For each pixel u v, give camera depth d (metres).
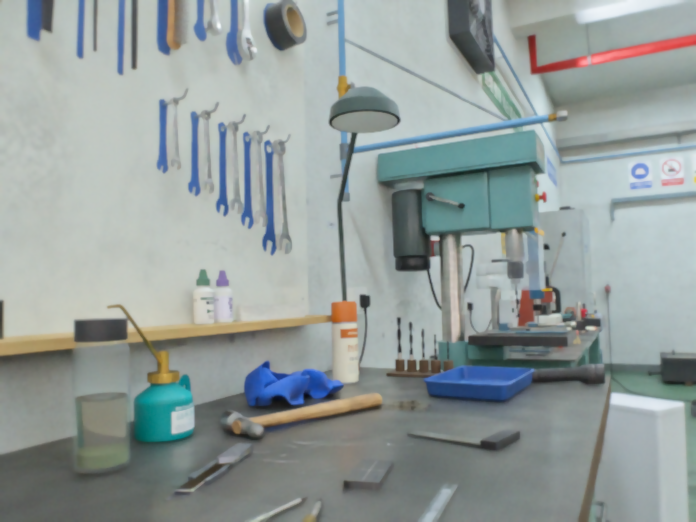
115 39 0.926
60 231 0.820
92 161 0.876
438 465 0.653
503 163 1.698
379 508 0.524
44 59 0.807
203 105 1.119
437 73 2.641
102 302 0.880
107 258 0.893
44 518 0.508
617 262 6.974
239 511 0.524
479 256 3.180
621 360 6.899
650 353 6.745
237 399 1.125
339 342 1.291
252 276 1.237
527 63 5.331
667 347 6.657
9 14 0.759
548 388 1.155
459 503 0.530
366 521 0.494
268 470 0.650
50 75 0.815
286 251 1.287
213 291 1.061
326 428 0.857
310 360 1.476
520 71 4.910
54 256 0.809
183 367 1.059
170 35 0.999
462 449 0.718
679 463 2.196
